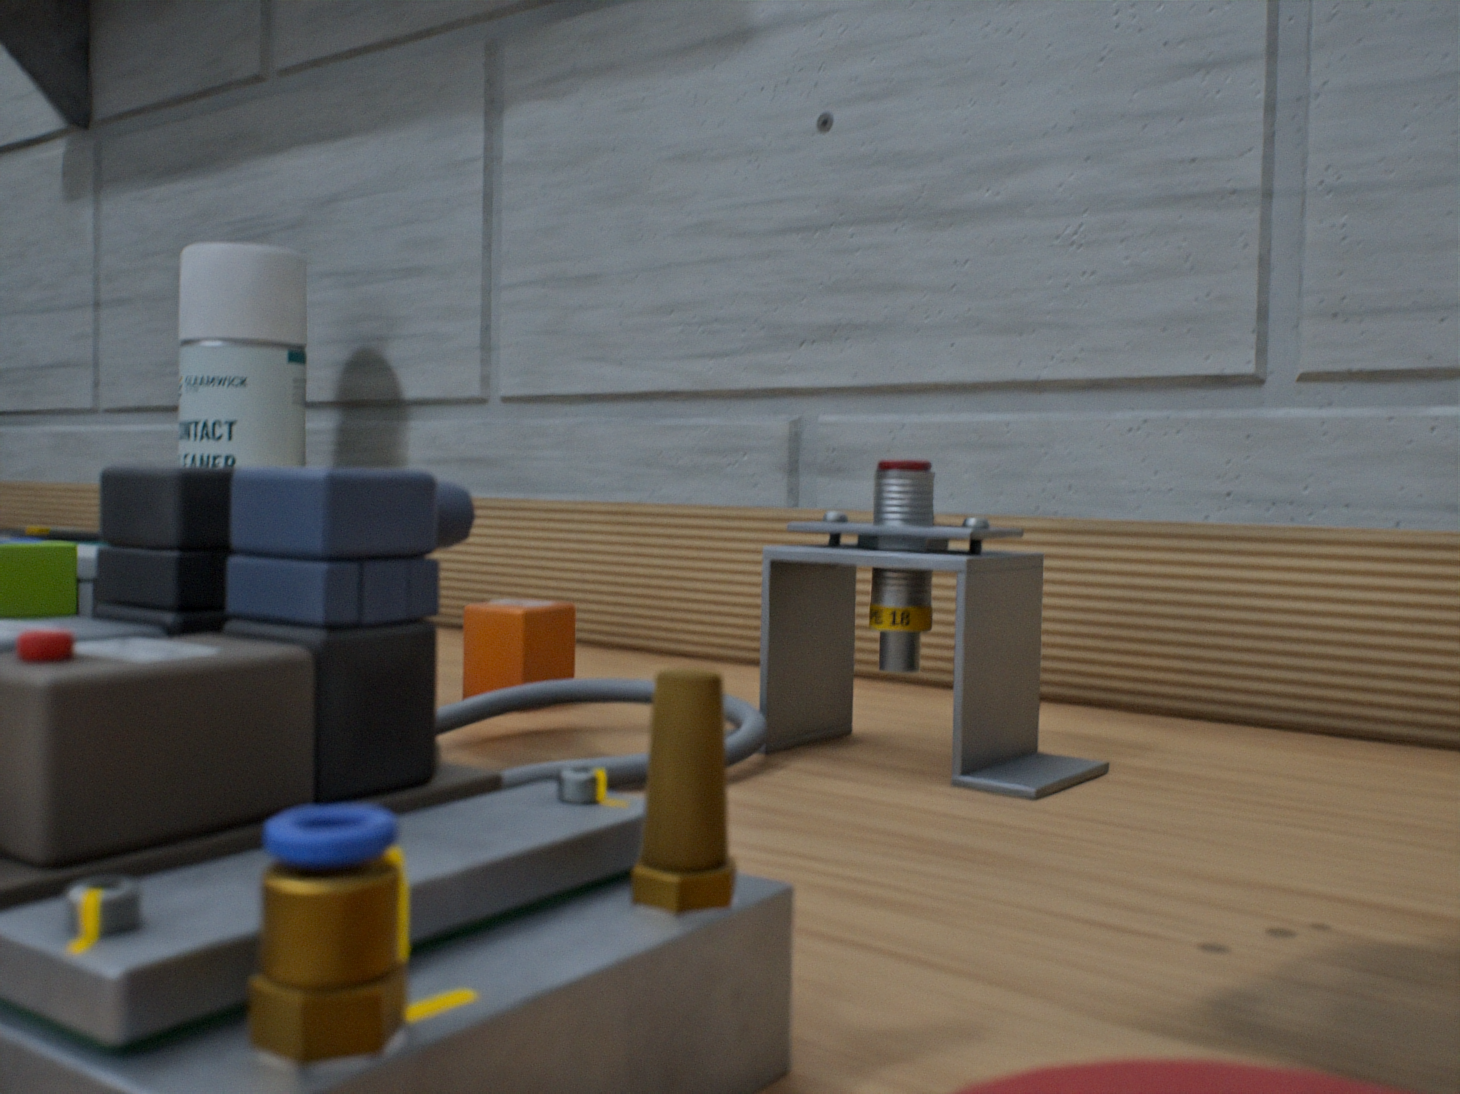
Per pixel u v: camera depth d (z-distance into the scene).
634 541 0.655
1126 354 0.527
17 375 1.063
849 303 0.602
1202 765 0.412
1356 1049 0.204
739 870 0.291
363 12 0.800
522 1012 0.146
